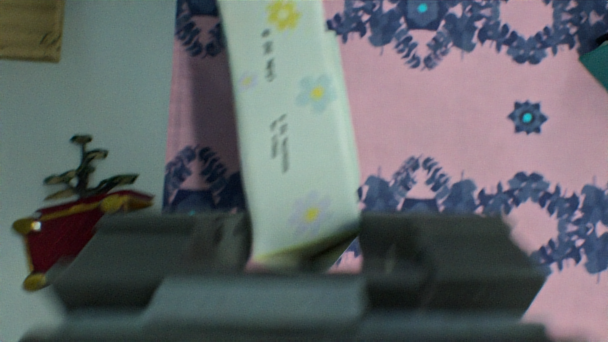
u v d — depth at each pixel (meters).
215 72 0.261
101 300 0.065
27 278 0.184
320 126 0.159
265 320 0.055
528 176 0.267
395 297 0.064
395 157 0.263
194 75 0.260
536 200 0.266
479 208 0.263
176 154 0.254
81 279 0.063
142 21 0.262
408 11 0.273
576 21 0.280
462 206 0.262
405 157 0.263
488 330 0.059
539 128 0.271
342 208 0.154
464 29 0.275
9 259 0.242
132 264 0.066
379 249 0.117
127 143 0.253
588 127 0.273
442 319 0.061
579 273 0.263
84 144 0.230
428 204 0.261
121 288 0.063
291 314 0.056
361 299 0.058
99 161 0.251
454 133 0.267
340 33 0.269
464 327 0.059
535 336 0.052
